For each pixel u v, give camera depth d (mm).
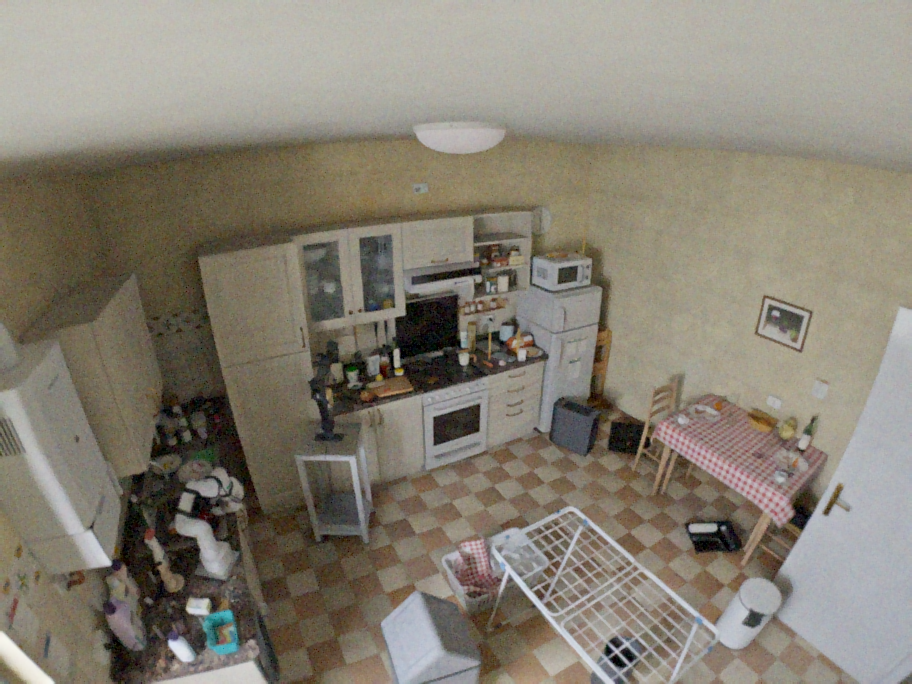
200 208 2815
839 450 2291
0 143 594
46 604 994
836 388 2297
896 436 1399
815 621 1748
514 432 4024
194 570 1769
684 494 3220
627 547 2805
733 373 3092
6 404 893
